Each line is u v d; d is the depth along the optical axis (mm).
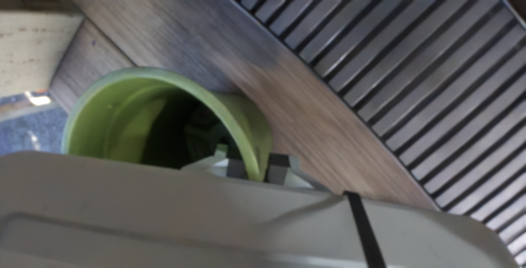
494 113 173
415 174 202
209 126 254
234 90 244
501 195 189
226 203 104
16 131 1548
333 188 251
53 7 227
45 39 238
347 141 235
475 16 156
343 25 181
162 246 87
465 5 175
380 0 190
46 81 284
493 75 165
